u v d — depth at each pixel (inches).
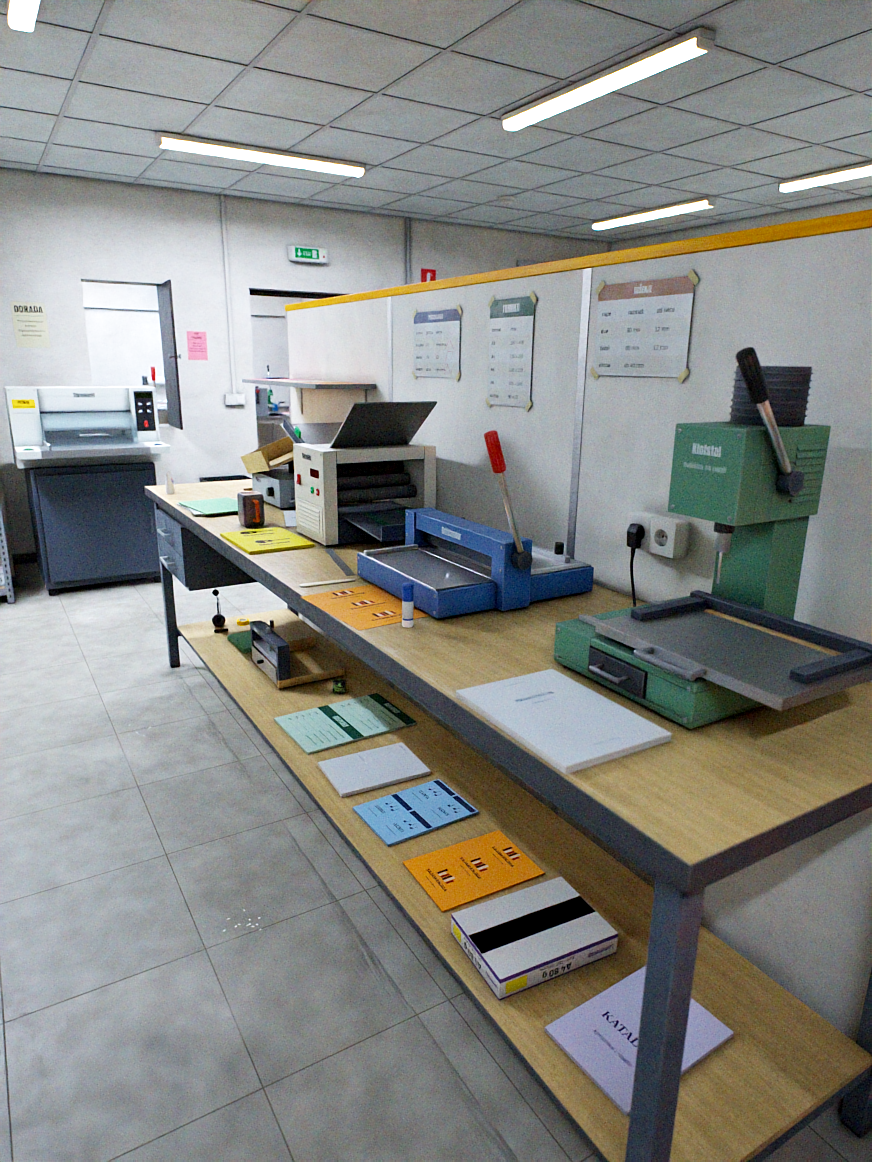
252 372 239.77
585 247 293.08
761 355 59.81
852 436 54.49
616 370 73.04
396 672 58.53
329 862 89.83
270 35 113.80
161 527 135.60
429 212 244.61
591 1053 55.78
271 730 104.87
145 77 131.35
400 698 115.45
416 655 59.57
